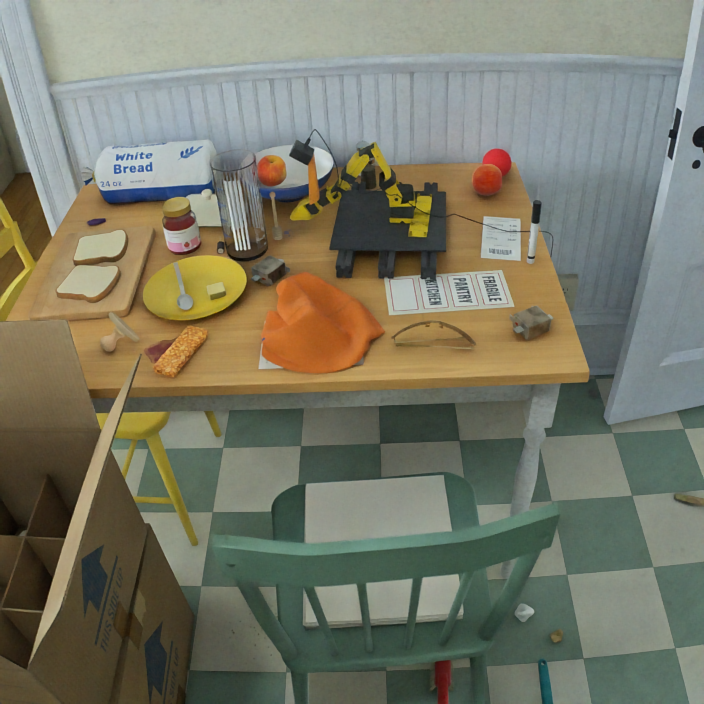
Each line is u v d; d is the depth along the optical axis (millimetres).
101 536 1141
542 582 1696
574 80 1607
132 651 1211
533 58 1557
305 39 1547
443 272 1395
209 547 1811
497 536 778
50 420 1163
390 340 1252
